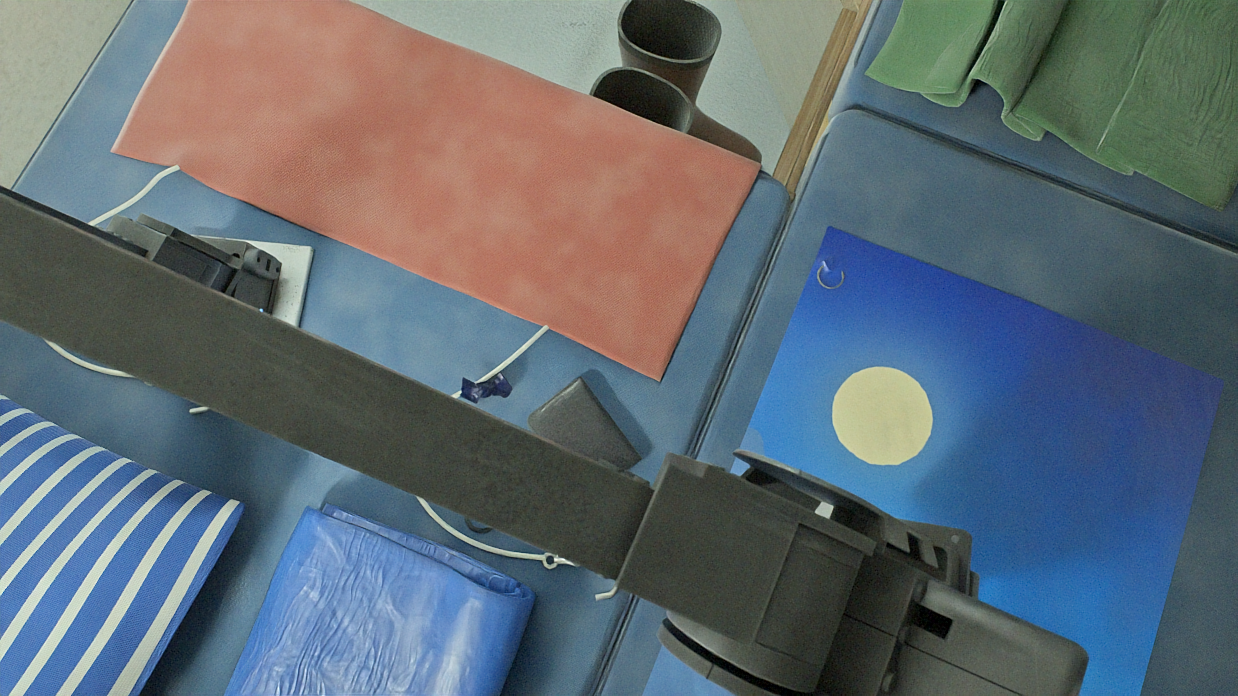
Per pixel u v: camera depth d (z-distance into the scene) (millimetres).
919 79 746
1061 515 671
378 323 714
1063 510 672
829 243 725
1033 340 705
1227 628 651
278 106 761
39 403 699
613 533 211
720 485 207
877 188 739
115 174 748
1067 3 767
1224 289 715
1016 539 667
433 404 203
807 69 1183
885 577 243
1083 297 715
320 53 773
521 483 206
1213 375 698
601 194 739
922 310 712
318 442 195
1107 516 671
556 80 1371
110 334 187
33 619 562
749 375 701
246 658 626
